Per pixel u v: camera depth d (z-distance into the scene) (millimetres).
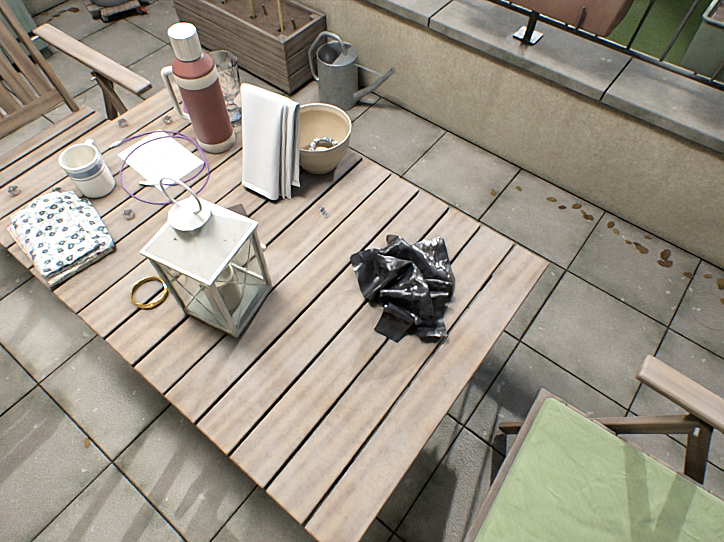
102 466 1459
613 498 995
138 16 2782
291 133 972
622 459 1036
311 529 740
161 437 1507
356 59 2193
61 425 1524
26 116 1578
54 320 1723
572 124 1856
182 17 2525
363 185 1127
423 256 1016
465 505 1411
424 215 1080
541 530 961
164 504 1405
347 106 2338
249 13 2319
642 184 1842
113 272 989
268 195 1077
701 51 1353
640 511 982
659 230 1930
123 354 892
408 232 1053
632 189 1883
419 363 888
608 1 1411
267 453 799
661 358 1668
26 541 1352
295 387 861
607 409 1569
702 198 1732
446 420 1544
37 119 2298
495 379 1623
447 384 867
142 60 2558
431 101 2229
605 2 1418
